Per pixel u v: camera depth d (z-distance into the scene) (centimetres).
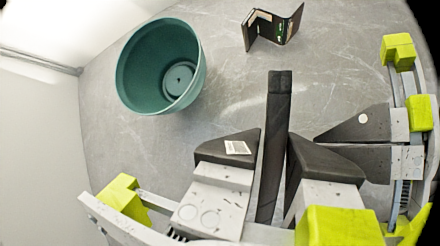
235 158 6.0
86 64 43.8
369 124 8.1
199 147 6.9
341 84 22.8
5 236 15.0
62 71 39.1
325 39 23.5
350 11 21.3
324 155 6.2
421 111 5.0
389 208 18.5
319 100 24.2
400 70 7.4
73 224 32.3
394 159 6.6
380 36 19.4
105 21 31.5
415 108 5.4
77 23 28.1
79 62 41.4
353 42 21.6
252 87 27.9
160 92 32.1
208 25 30.7
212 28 30.5
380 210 19.2
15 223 18.5
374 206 19.8
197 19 31.6
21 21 18.4
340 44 22.6
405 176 6.0
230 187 5.6
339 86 22.9
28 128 27.6
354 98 22.0
